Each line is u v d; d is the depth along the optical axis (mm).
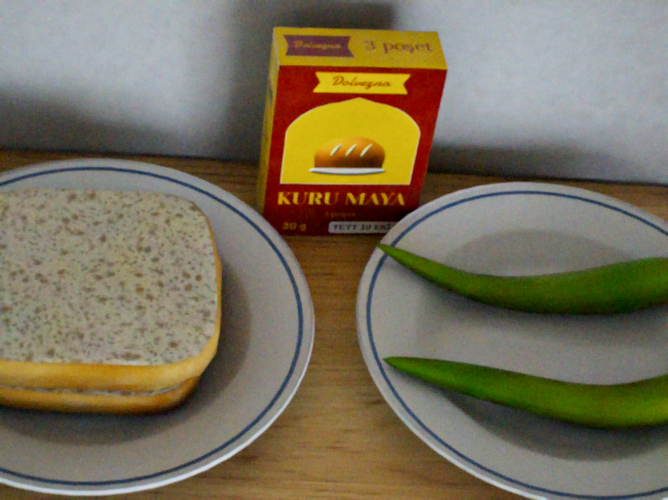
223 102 652
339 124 594
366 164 614
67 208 576
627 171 698
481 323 611
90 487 506
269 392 551
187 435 533
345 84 578
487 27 627
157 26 616
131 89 642
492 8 619
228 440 531
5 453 514
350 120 593
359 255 639
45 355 518
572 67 646
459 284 606
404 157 614
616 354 607
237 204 625
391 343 580
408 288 606
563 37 633
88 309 537
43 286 543
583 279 610
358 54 578
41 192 581
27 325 527
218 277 560
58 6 605
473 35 630
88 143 666
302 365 562
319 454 555
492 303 611
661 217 686
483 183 687
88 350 523
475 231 638
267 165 608
